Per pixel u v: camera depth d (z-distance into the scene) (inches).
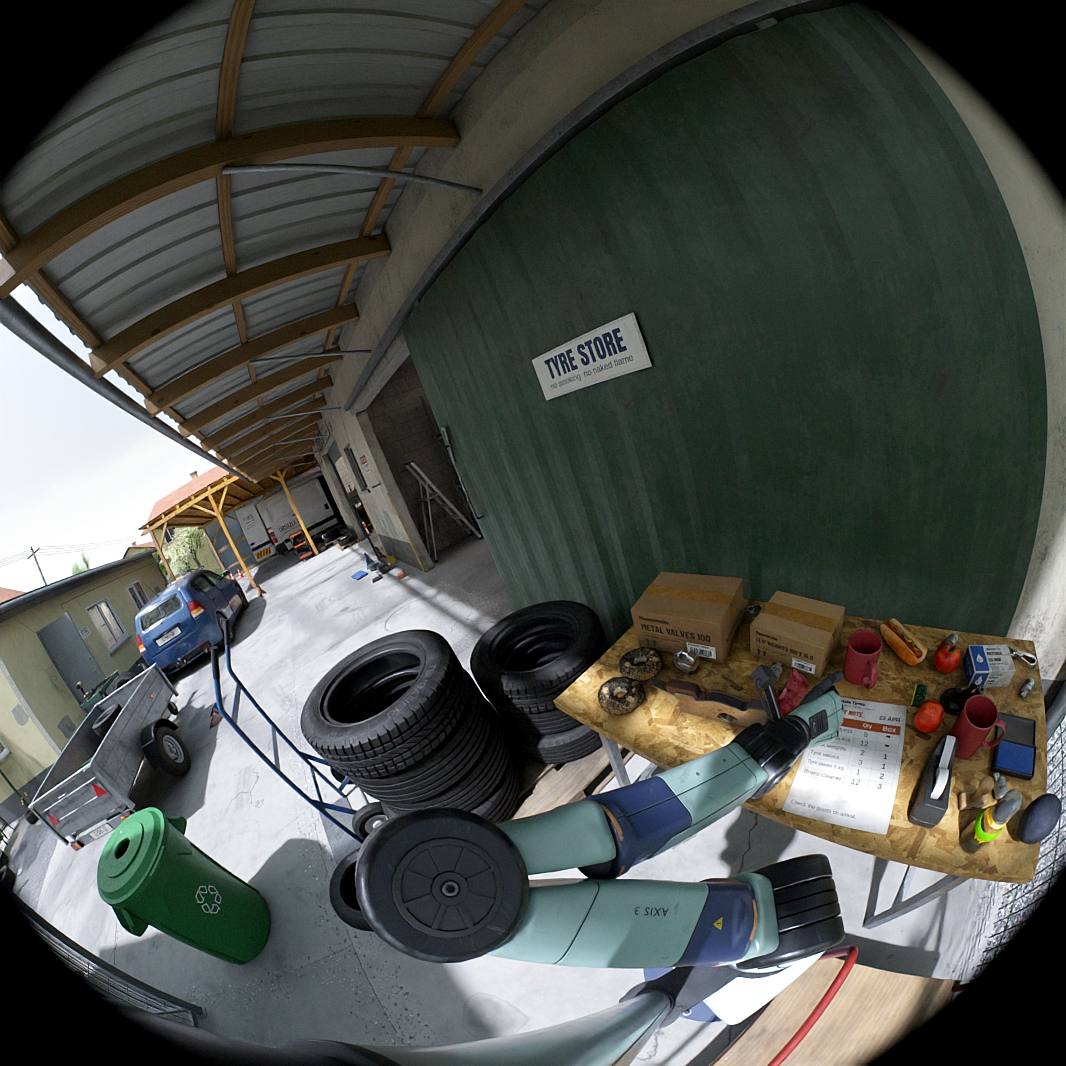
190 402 94.50
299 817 55.41
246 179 29.65
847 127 8.59
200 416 102.55
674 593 36.57
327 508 473.51
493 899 5.09
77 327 24.18
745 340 29.24
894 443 21.71
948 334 13.15
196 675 154.33
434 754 36.96
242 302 65.68
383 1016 15.57
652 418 43.28
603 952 4.71
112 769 41.77
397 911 4.30
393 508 176.51
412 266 68.86
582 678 37.43
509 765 48.29
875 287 16.62
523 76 24.73
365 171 32.52
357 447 181.78
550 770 52.22
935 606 22.18
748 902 6.05
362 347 113.92
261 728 91.68
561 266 40.53
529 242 41.20
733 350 30.68
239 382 110.76
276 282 57.35
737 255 24.96
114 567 204.50
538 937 4.82
